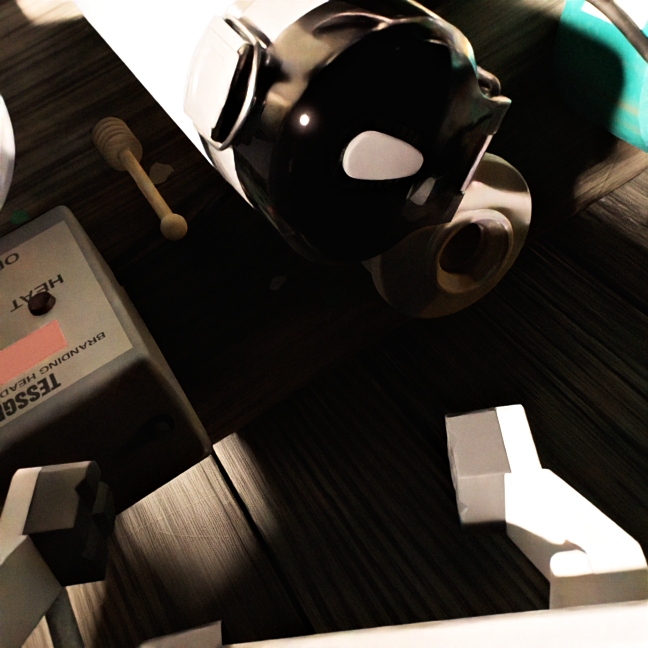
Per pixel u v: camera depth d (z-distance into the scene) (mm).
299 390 693
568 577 134
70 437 385
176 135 495
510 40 569
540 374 633
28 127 455
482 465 153
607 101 559
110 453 402
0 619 156
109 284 426
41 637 614
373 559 576
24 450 378
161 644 127
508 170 500
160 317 561
